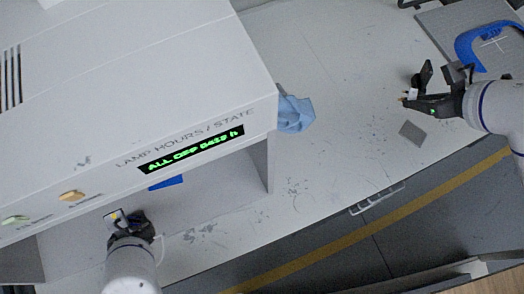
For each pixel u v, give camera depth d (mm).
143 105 384
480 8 1148
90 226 850
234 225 878
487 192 1787
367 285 1506
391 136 966
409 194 1800
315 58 1075
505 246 1661
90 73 404
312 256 1690
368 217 1759
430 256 1666
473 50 1066
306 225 875
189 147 418
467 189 1799
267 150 561
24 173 354
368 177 921
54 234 840
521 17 1162
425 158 938
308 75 1050
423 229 1723
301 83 1039
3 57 423
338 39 1104
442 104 604
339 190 909
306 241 1721
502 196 1774
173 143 390
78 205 429
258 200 903
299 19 1140
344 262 1674
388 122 984
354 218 1760
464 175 1832
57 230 845
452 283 1381
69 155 362
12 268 681
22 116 383
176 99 386
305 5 1094
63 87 398
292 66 1064
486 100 496
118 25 434
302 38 1107
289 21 1137
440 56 1078
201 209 866
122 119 377
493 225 1712
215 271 1670
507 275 866
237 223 880
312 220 879
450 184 1814
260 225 877
